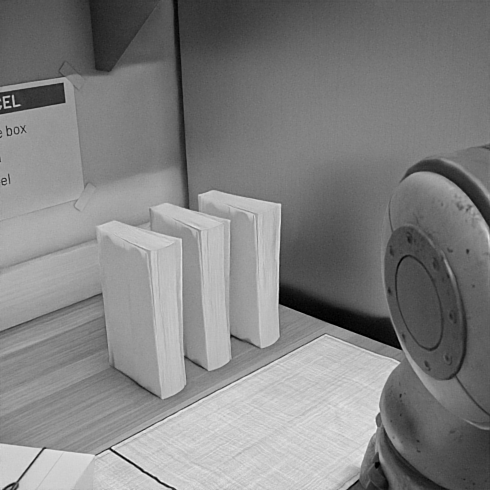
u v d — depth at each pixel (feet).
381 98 3.086
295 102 3.407
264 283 3.170
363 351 3.207
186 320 3.134
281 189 3.610
